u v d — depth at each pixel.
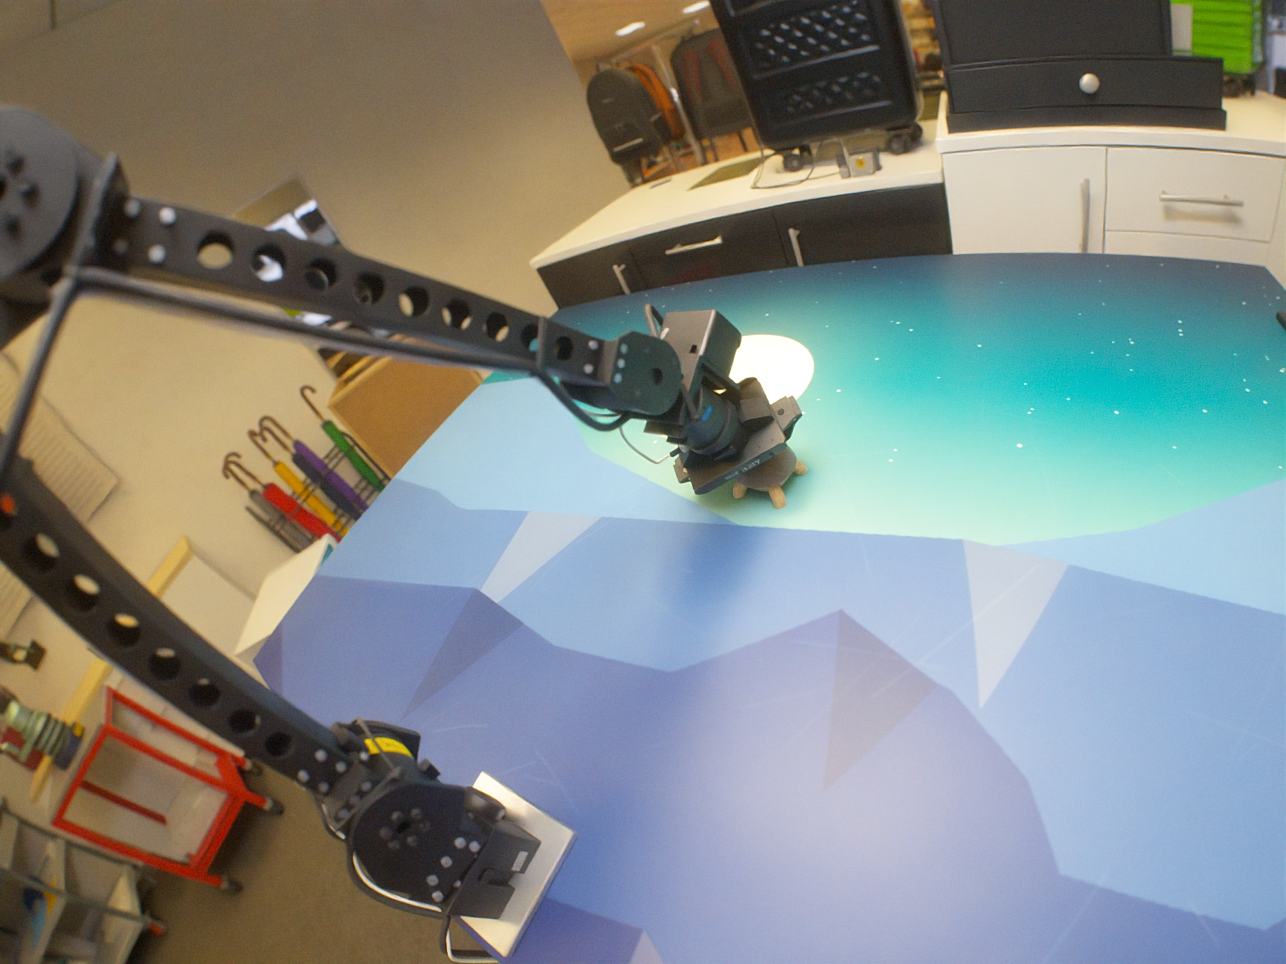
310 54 1.673
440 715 0.529
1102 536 0.369
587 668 0.502
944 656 0.371
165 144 1.278
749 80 0.950
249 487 1.986
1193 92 0.415
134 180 1.220
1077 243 0.727
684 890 0.323
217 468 1.841
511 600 0.616
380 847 0.253
